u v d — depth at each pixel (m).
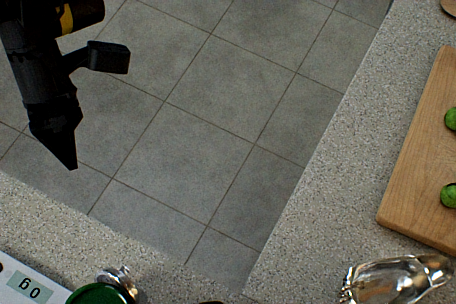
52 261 1.071
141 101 2.312
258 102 2.345
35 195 1.120
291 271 1.093
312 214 1.141
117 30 2.441
